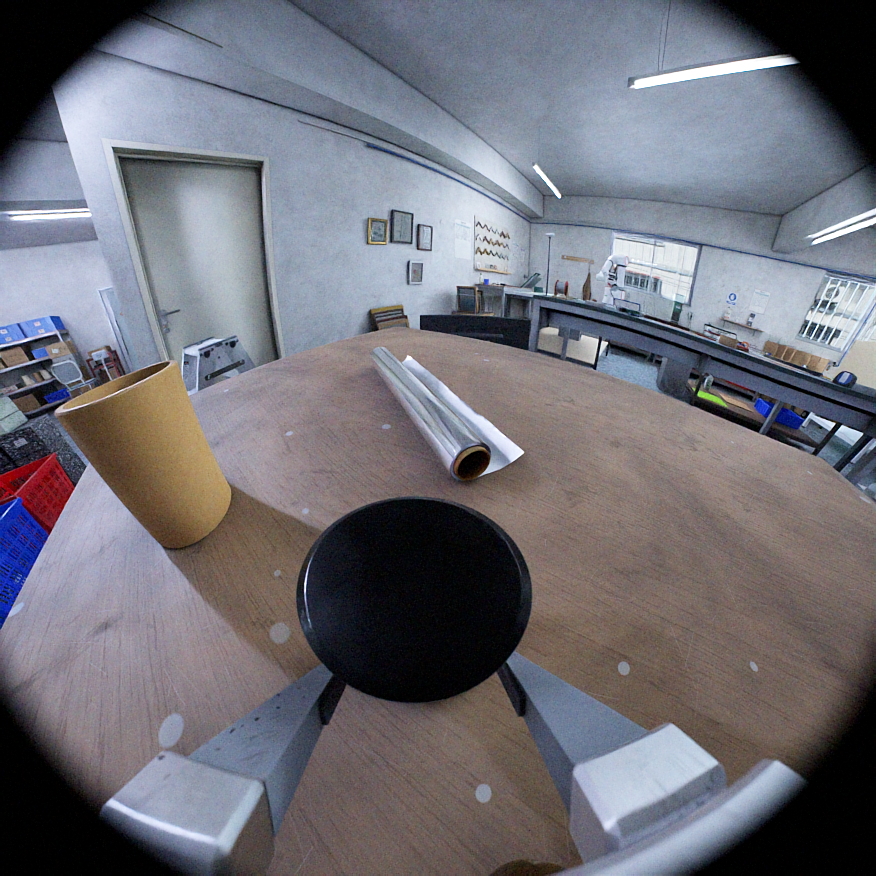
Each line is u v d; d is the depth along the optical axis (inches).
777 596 3.05
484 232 135.12
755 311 91.87
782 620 2.60
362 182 69.70
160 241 36.40
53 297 75.06
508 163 108.02
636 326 38.59
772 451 8.57
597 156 80.34
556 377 16.35
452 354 19.88
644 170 78.35
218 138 32.12
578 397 13.76
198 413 12.30
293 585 4.89
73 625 2.35
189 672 2.60
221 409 12.64
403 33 29.88
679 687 2.42
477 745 2.35
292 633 3.89
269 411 12.24
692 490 6.97
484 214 128.84
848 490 5.09
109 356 120.08
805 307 68.95
